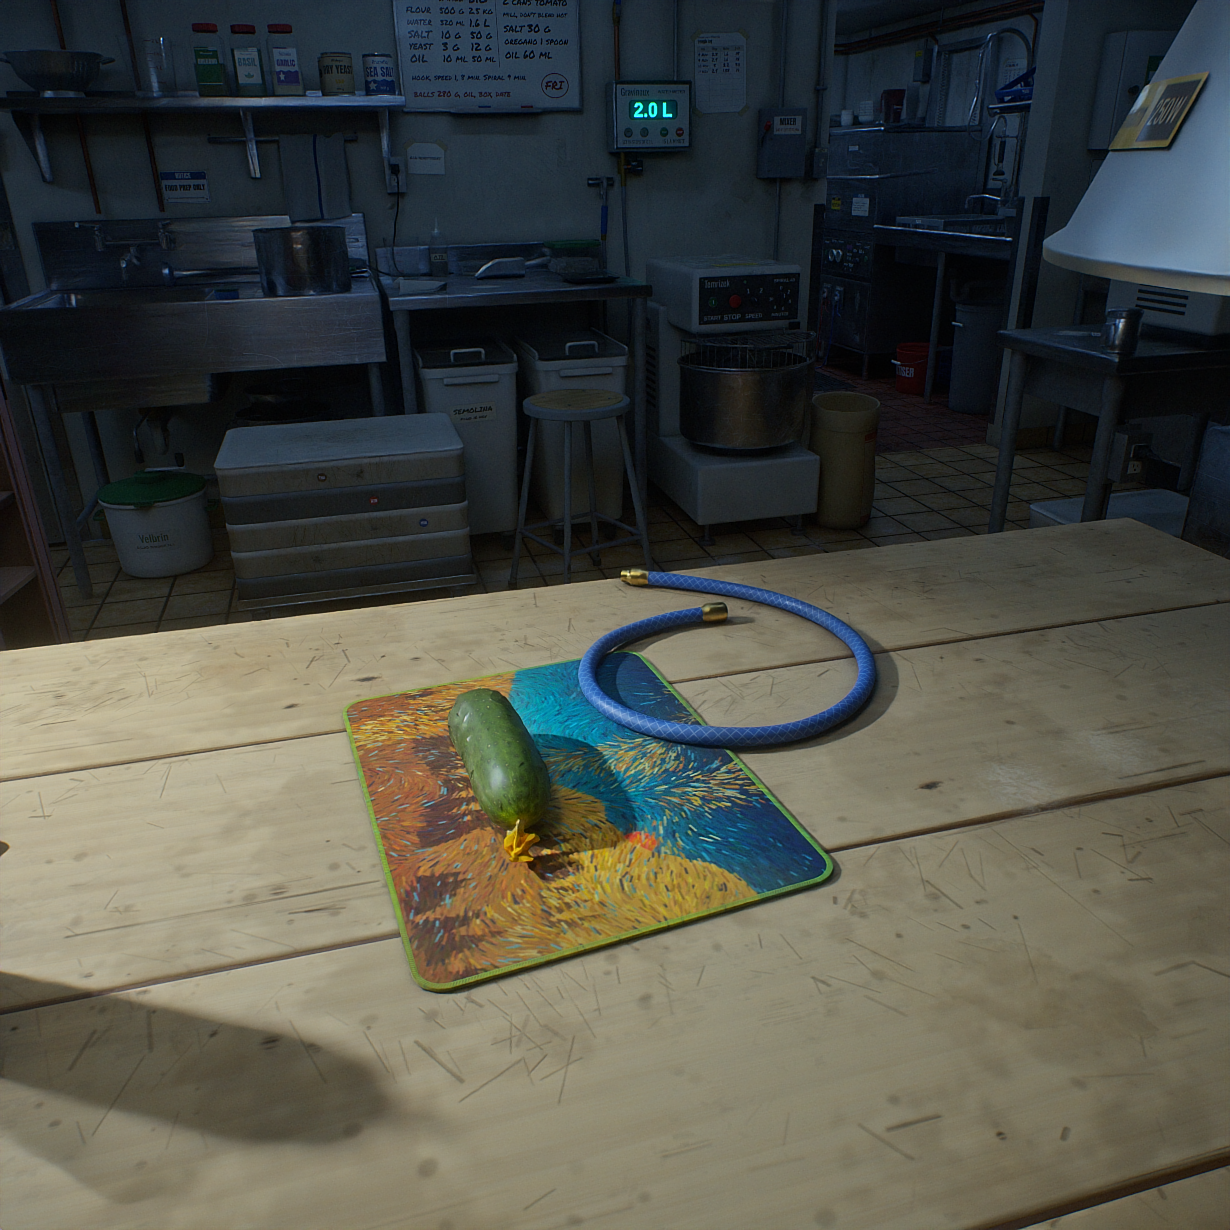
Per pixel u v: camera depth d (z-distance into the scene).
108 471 3.668
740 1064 0.463
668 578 0.979
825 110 3.831
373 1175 0.415
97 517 3.334
